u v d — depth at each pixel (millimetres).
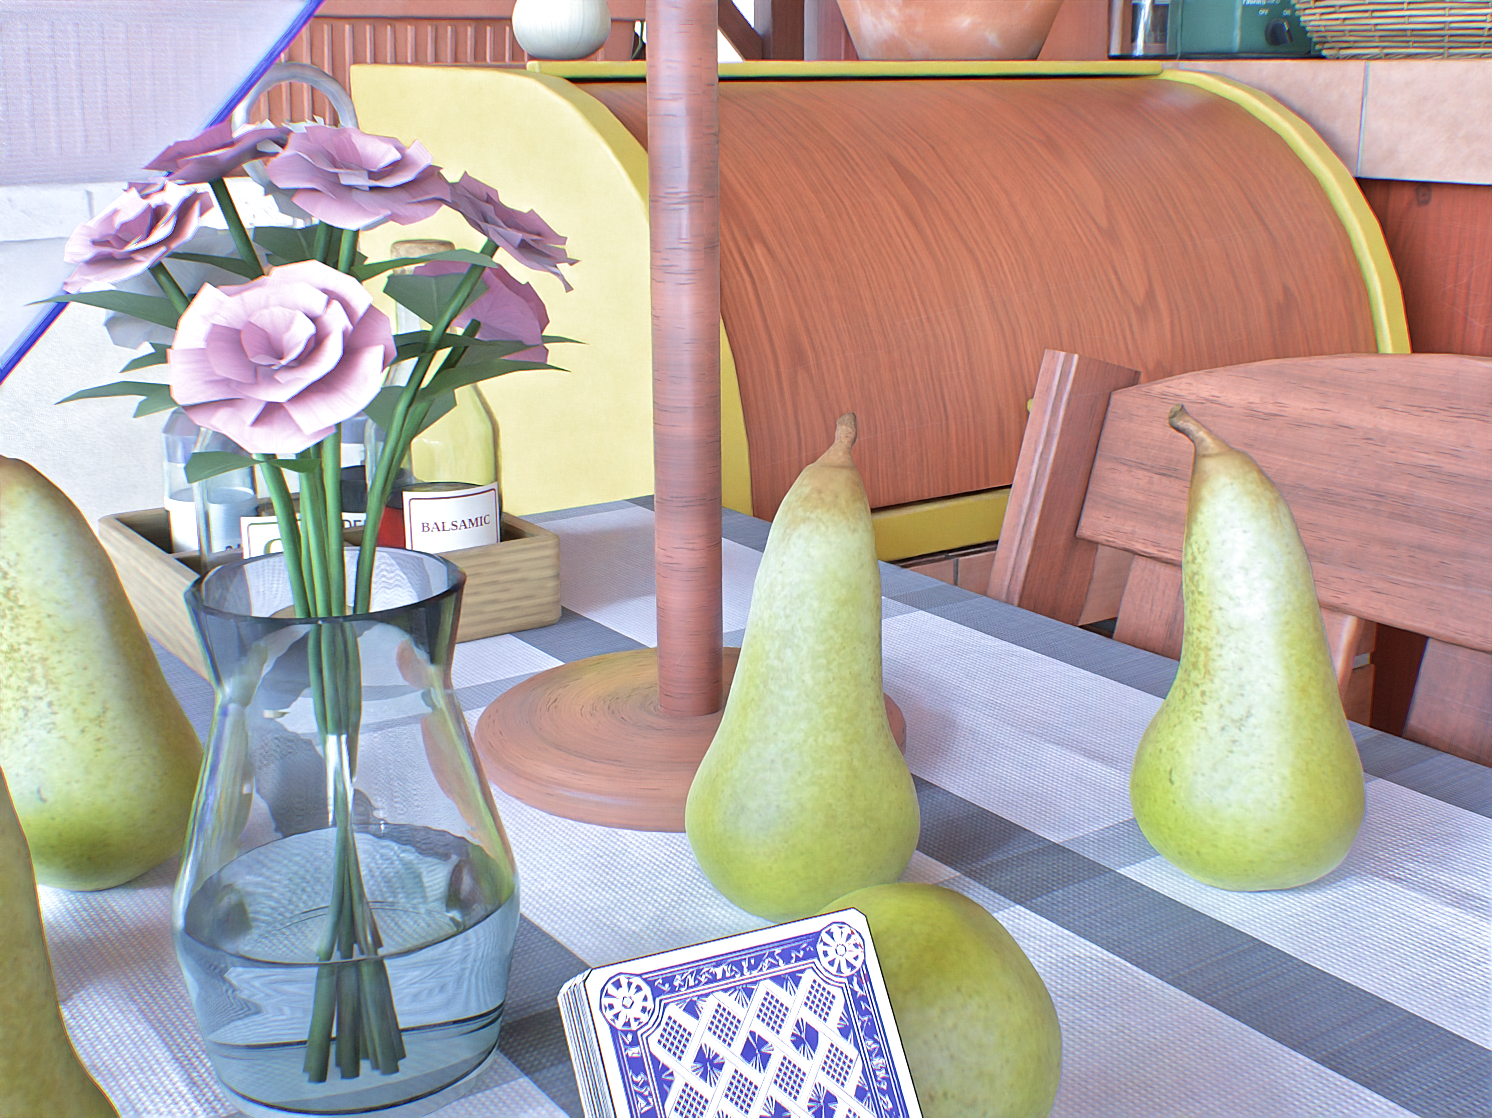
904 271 1191
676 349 590
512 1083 428
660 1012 318
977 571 1215
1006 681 708
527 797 584
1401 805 588
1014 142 1322
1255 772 502
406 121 1356
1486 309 1476
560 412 1227
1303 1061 437
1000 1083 357
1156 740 526
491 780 601
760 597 493
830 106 1287
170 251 346
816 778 483
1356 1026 453
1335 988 471
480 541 764
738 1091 318
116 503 1423
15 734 510
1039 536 828
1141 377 1291
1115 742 643
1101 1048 443
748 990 325
